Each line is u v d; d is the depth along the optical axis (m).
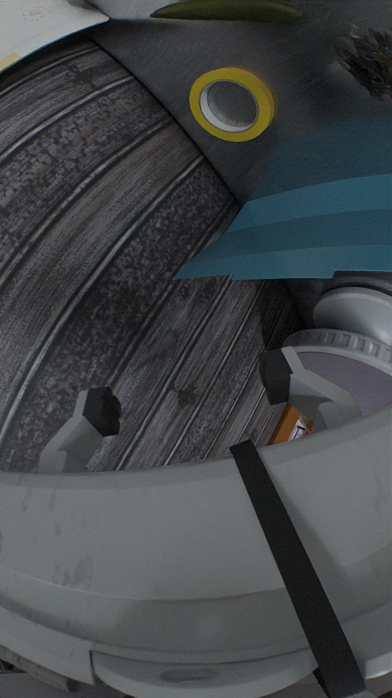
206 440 0.476
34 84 0.146
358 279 0.385
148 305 0.338
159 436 0.392
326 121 0.183
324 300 0.463
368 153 0.188
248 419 0.565
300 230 0.228
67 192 0.233
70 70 0.164
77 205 0.246
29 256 0.224
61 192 0.228
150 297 0.338
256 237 0.273
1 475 0.068
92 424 0.101
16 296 0.224
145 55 0.173
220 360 0.455
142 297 0.330
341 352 0.334
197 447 0.462
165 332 0.365
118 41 0.149
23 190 0.198
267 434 0.647
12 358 0.232
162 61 0.180
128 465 0.360
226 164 0.325
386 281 0.343
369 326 0.399
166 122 0.286
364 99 0.128
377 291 0.368
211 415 0.469
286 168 0.280
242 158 0.300
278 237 0.241
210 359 0.437
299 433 1.377
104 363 0.311
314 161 0.245
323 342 0.358
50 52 0.129
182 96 0.232
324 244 0.181
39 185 0.208
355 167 0.216
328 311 0.473
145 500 0.057
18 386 0.240
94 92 0.202
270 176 0.307
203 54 0.158
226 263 0.256
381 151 0.173
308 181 0.279
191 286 0.380
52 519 0.054
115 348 0.318
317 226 0.216
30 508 0.057
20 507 0.058
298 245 0.203
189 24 0.115
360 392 0.409
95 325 0.294
